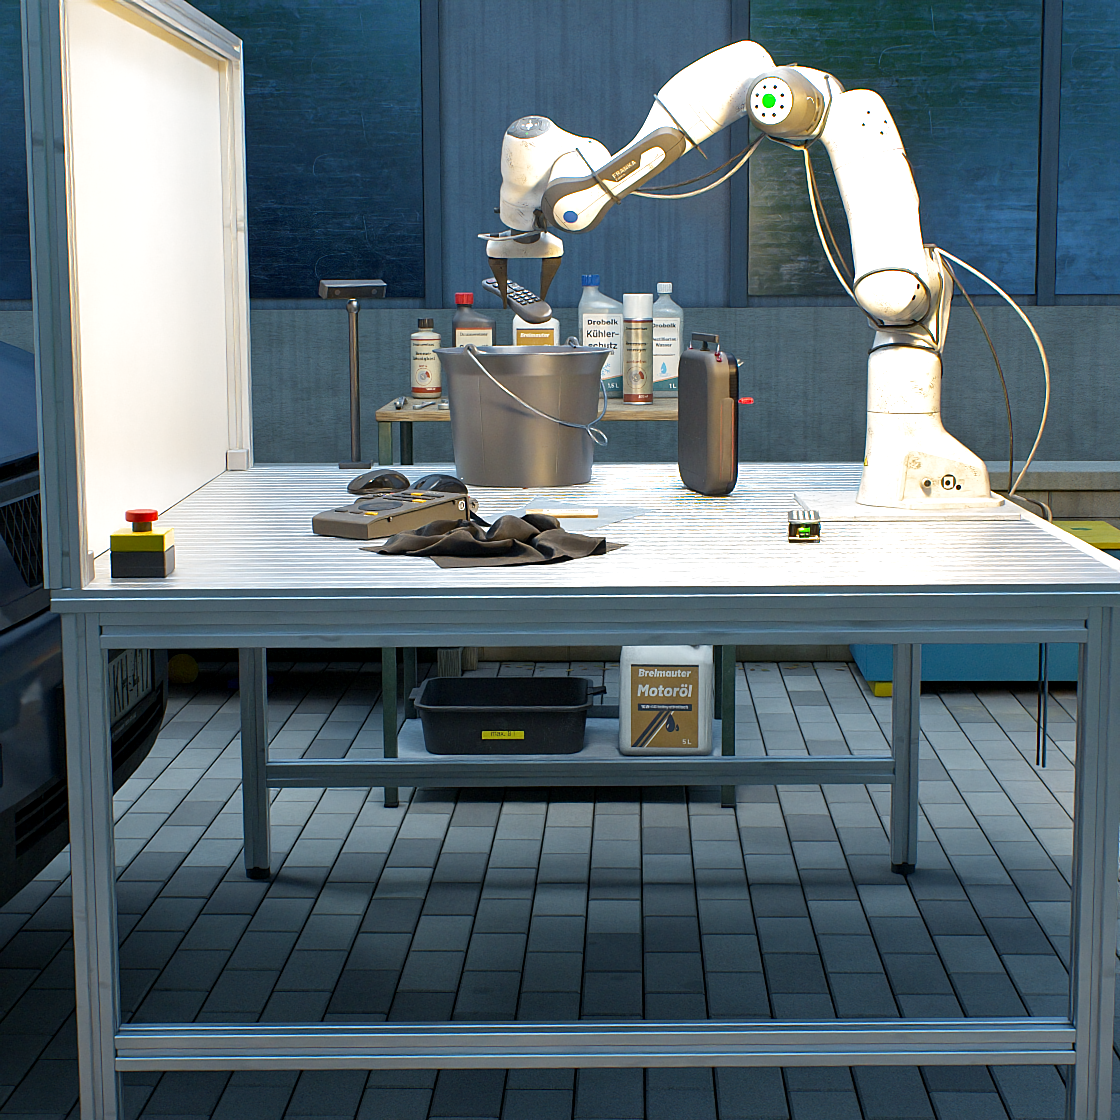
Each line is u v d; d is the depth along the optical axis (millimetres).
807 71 3245
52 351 2518
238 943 3719
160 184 3301
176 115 3446
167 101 3366
